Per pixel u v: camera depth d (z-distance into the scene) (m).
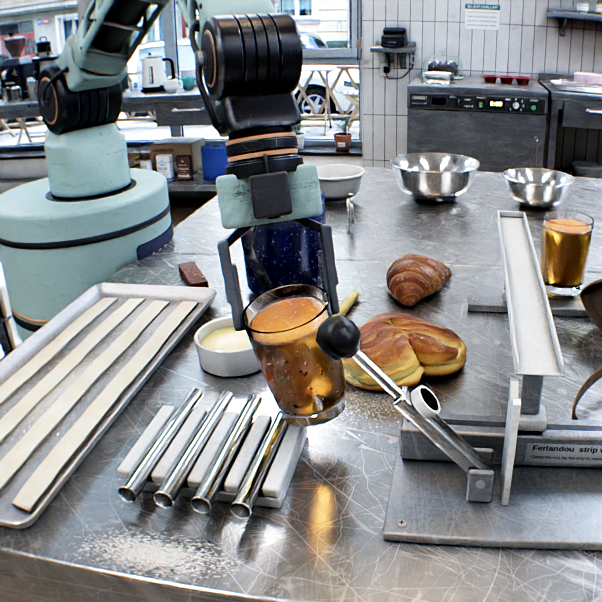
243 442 0.601
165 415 0.617
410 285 0.911
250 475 0.532
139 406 0.668
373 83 3.982
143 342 0.792
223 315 0.879
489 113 3.334
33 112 3.585
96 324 0.834
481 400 0.700
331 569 0.476
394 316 0.780
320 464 0.594
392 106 4.036
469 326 0.864
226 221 0.526
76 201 1.019
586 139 4.021
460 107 3.333
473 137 3.395
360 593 0.455
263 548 0.492
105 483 0.550
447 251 1.127
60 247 0.973
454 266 1.062
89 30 0.840
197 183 3.753
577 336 0.842
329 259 0.572
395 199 1.427
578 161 3.996
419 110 3.357
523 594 0.455
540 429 0.564
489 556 0.492
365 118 4.082
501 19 3.751
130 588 0.458
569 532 0.502
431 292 0.931
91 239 0.991
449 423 0.582
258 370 0.742
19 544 0.468
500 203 1.416
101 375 0.714
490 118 3.345
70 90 0.953
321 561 0.483
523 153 3.409
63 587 0.470
